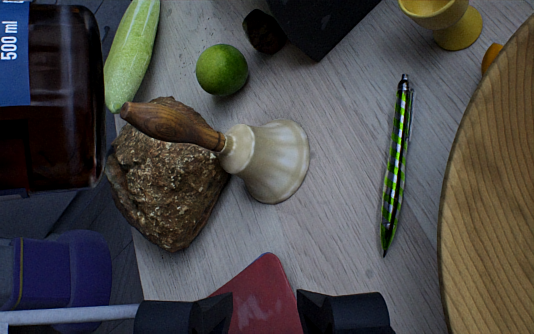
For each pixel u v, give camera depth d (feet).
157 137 0.946
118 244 6.560
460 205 0.624
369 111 1.080
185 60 1.784
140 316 0.426
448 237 0.608
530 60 0.615
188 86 1.710
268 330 1.083
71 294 6.069
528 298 0.614
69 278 6.199
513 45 0.606
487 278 0.611
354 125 1.101
